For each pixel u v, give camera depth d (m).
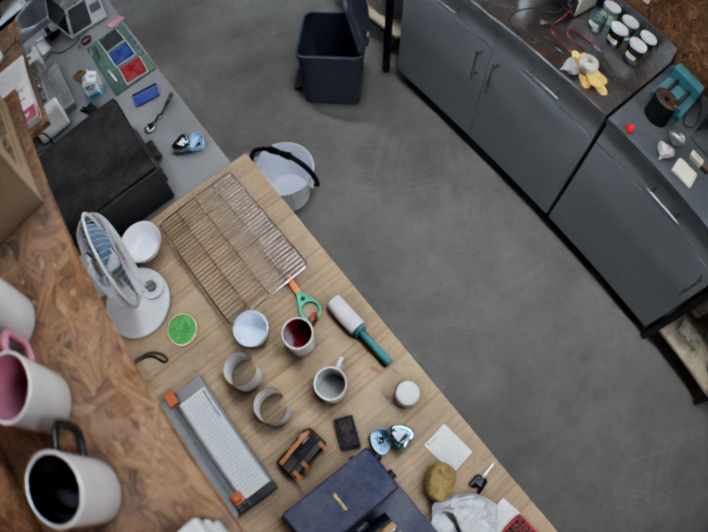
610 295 2.284
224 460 1.236
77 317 0.571
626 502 1.938
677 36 1.636
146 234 1.454
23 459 0.502
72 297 0.580
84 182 1.373
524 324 2.228
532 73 1.820
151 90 1.716
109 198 1.354
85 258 1.083
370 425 1.292
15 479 0.493
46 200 0.630
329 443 1.273
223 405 1.300
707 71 1.608
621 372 2.152
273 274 1.432
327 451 1.222
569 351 2.186
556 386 2.130
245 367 1.338
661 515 1.905
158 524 0.490
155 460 0.516
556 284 2.298
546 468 2.004
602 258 2.140
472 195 2.453
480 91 2.166
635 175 1.681
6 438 0.510
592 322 2.235
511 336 2.208
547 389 2.125
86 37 1.858
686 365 1.998
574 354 2.181
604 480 1.979
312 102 2.627
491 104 2.160
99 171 1.387
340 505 1.049
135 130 1.588
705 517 1.881
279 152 2.121
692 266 1.661
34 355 0.532
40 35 1.896
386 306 2.247
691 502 1.917
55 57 1.824
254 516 1.200
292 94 2.657
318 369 1.341
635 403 2.100
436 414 1.304
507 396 2.114
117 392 0.541
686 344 2.026
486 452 1.269
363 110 2.623
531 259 2.340
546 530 1.193
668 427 2.056
